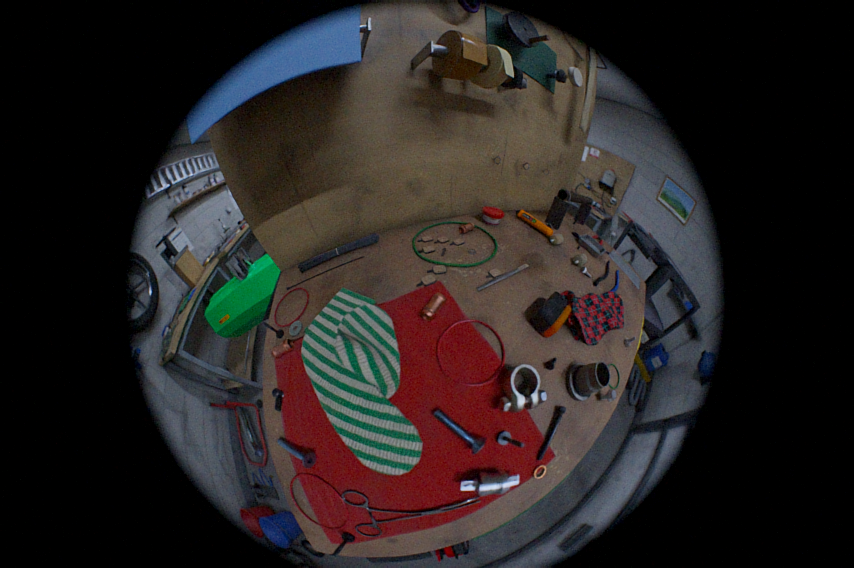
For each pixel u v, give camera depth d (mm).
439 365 186
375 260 313
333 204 274
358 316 223
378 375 156
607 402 110
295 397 148
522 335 204
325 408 144
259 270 585
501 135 255
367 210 321
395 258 314
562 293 243
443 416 139
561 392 144
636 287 252
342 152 200
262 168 135
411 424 140
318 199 249
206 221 551
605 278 268
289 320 227
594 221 1188
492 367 180
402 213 365
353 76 81
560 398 139
